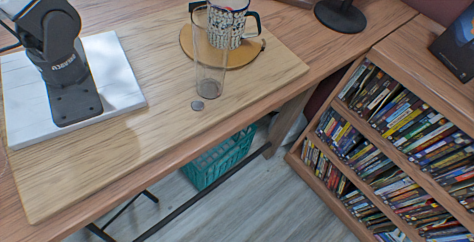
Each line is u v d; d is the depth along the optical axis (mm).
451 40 578
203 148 406
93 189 330
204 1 553
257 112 453
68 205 319
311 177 1165
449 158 624
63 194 320
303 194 1202
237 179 1202
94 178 336
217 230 1064
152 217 1060
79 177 335
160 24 530
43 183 324
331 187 1113
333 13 641
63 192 321
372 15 694
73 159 347
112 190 346
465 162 611
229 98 443
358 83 733
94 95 380
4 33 482
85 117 361
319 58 559
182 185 1152
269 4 655
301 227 1115
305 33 605
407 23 696
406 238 943
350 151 991
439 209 722
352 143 868
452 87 566
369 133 775
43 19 294
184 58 483
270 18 620
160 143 378
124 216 1047
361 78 716
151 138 380
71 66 362
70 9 311
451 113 544
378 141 762
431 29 696
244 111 451
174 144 382
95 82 406
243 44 512
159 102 419
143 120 396
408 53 617
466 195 645
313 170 1186
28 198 312
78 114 358
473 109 535
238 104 438
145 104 406
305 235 1098
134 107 398
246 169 1237
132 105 392
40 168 334
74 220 319
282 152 1316
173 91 435
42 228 309
